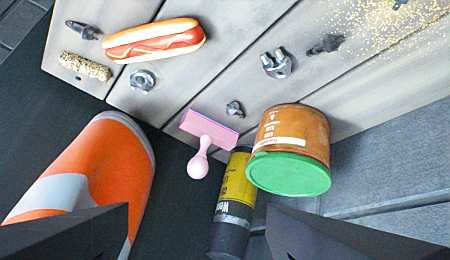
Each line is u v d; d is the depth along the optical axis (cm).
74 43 46.9
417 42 34.6
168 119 58.5
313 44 37.8
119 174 48.1
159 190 62.3
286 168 43.6
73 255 6.3
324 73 41.1
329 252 5.9
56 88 58.6
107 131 46.8
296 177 45.1
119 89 54.0
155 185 62.3
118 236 8.7
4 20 99.4
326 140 45.6
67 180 39.3
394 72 38.6
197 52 43.0
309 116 45.6
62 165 41.4
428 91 39.9
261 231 60.3
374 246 5.3
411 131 42.7
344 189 47.5
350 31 35.3
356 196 45.1
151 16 39.7
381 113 44.9
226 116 53.7
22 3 104.6
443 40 33.8
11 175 49.8
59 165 41.6
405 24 33.2
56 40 47.2
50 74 58.9
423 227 35.5
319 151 43.1
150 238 58.0
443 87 38.8
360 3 32.4
